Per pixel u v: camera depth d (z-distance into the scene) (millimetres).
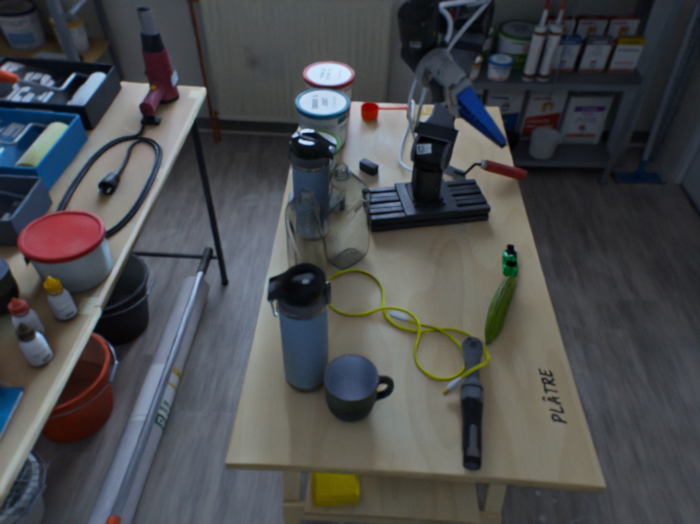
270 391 1040
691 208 2719
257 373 1067
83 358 1888
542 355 1113
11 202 1365
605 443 1852
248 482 1729
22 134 1484
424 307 1194
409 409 1019
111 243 1281
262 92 2828
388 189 1417
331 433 983
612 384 2010
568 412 1026
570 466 955
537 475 942
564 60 2551
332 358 1094
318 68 1685
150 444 1726
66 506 1681
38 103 1556
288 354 971
